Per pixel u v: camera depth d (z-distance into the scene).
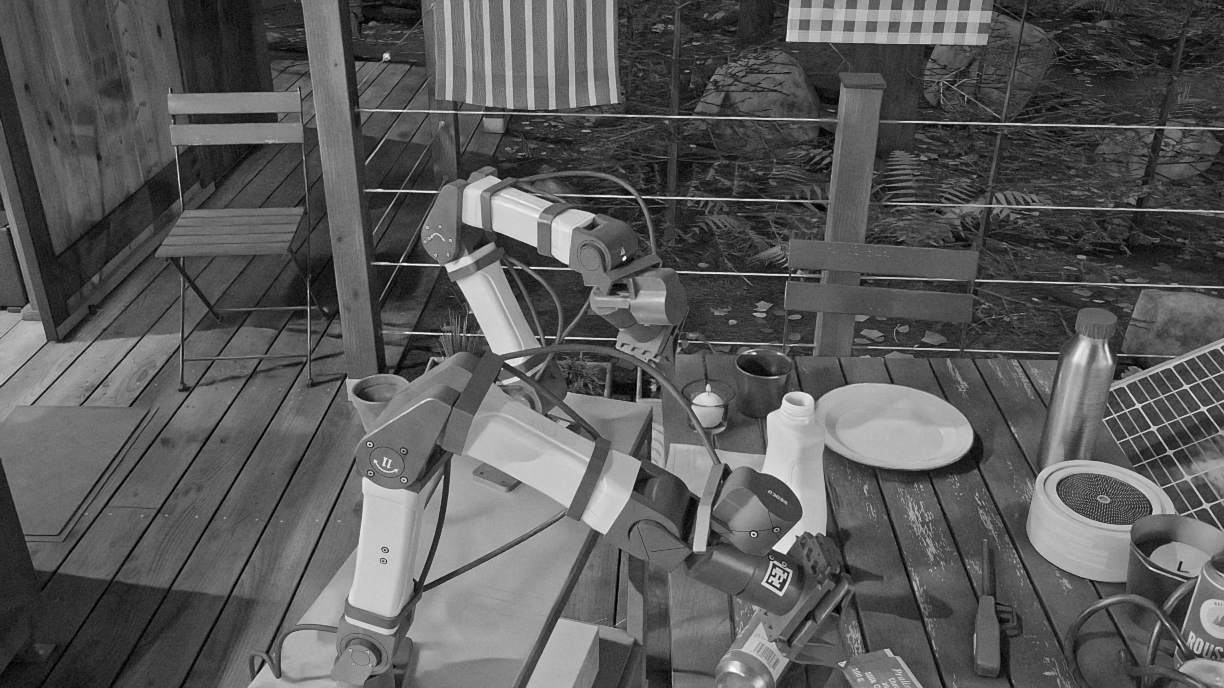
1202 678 1.214
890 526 1.535
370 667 1.180
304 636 1.365
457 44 2.598
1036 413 1.794
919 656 1.317
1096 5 7.846
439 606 1.414
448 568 1.478
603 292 1.447
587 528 1.555
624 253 1.460
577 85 2.632
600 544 2.635
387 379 3.052
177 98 3.229
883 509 1.568
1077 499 1.468
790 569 1.069
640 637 2.046
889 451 1.691
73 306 3.597
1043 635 1.350
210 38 4.658
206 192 4.555
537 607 1.413
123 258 3.918
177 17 4.241
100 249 3.719
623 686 1.965
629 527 1.033
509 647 1.351
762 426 1.762
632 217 3.857
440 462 1.096
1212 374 2.816
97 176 3.722
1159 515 1.383
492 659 1.333
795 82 4.930
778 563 1.065
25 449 2.961
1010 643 1.338
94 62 3.680
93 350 3.451
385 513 1.097
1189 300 3.338
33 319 3.615
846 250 2.298
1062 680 1.285
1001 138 3.276
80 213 3.622
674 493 1.053
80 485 2.820
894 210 4.023
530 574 1.469
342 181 2.884
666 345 1.554
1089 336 1.535
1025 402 1.824
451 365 1.050
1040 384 1.876
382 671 1.191
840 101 2.776
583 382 2.993
